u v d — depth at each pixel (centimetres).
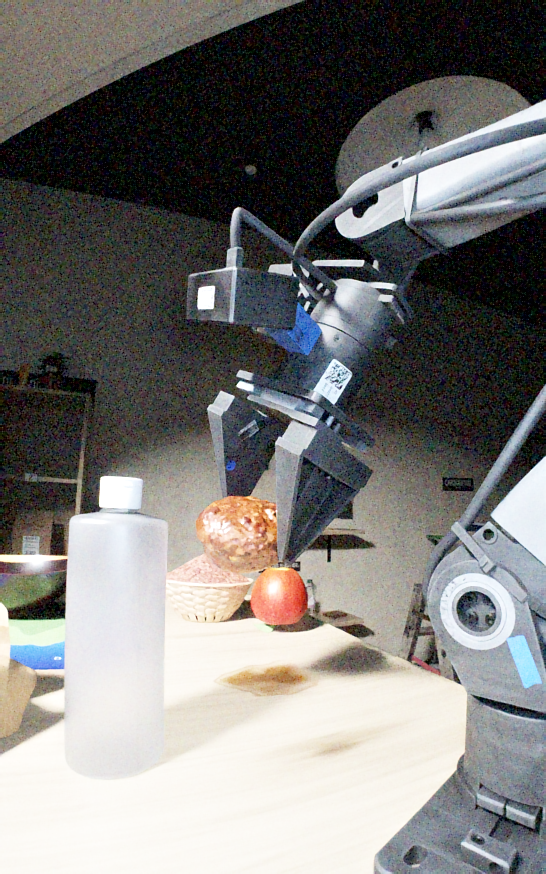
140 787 19.4
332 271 31.6
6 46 81.3
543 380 352.7
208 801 18.6
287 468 24.7
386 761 22.3
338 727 26.8
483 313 332.9
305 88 155.6
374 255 30.7
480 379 315.1
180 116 169.9
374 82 150.9
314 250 272.4
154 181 211.0
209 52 140.0
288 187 216.4
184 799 18.7
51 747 22.2
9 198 199.8
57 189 211.1
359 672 37.4
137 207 228.3
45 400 174.1
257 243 255.6
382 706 29.9
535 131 13.8
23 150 182.9
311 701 31.2
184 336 226.2
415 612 176.6
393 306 28.0
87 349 204.6
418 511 267.5
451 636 18.3
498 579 17.1
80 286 208.1
